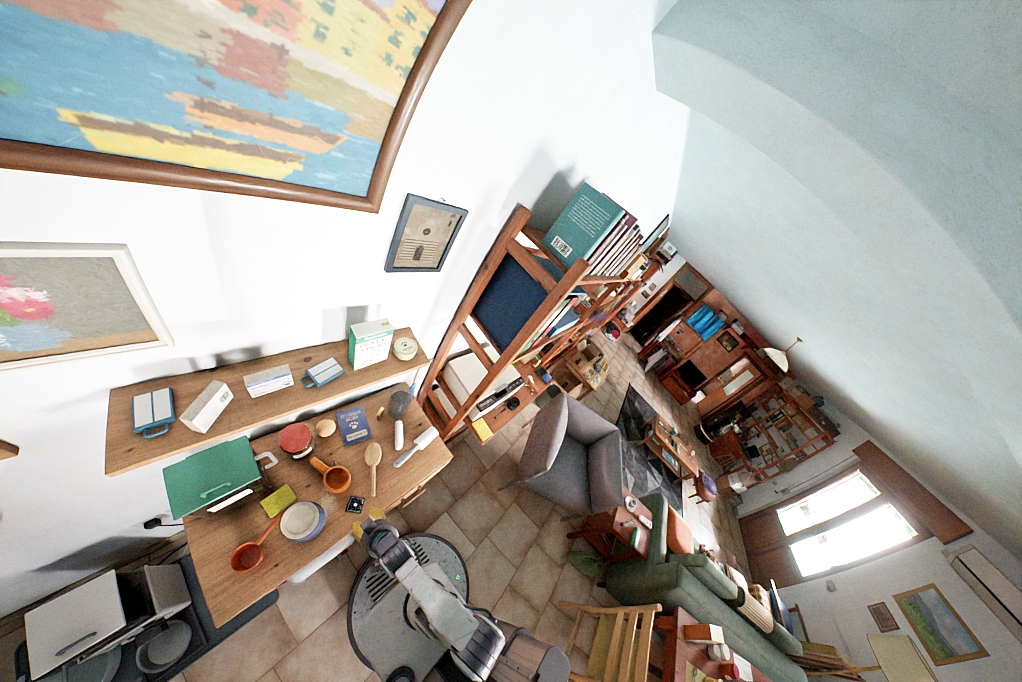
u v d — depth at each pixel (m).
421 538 0.786
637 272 1.853
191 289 0.173
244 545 0.233
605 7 0.307
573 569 1.194
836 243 0.755
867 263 0.649
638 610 0.669
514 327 0.782
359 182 0.296
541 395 2.289
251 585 0.203
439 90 0.284
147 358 0.143
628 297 4.849
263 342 0.319
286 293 0.312
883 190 0.277
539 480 1.269
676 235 3.629
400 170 0.344
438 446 0.817
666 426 2.904
